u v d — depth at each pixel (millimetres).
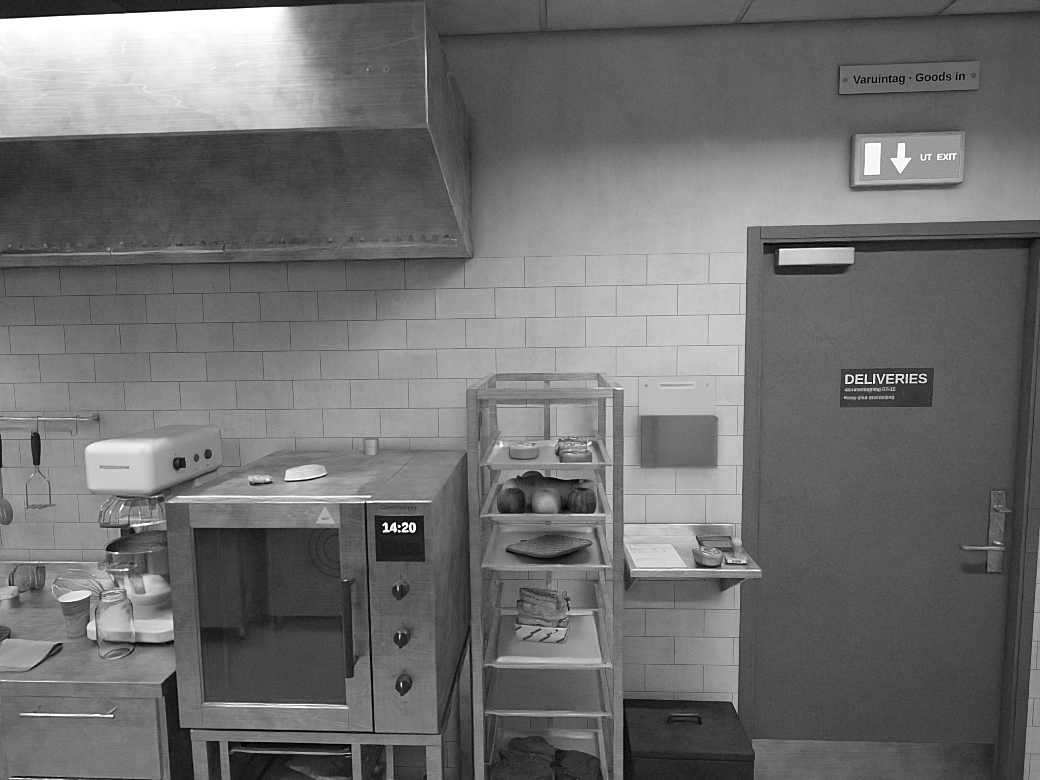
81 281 2319
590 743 2054
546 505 1698
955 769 2368
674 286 2206
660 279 2207
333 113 1447
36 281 2328
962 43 2082
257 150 2198
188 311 2308
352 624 1651
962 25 2077
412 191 2182
